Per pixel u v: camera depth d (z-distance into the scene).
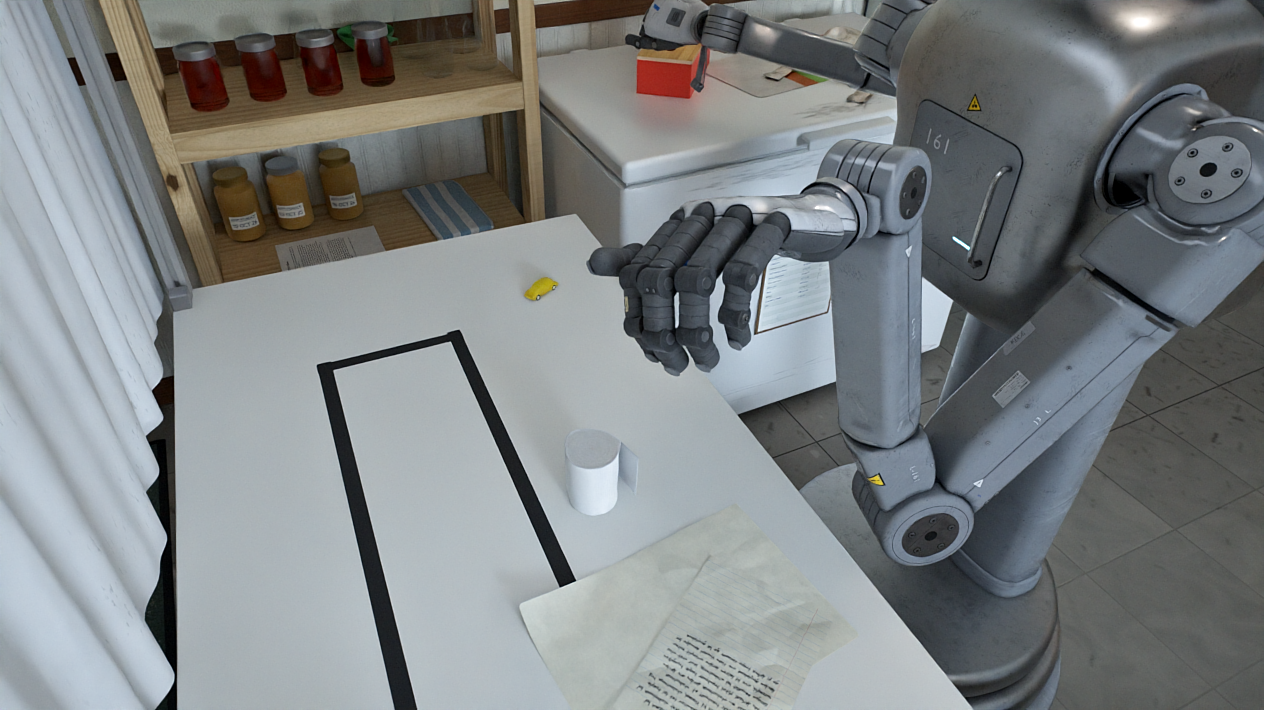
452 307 1.324
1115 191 0.912
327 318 1.296
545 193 2.139
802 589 0.906
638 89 1.929
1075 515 2.039
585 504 0.977
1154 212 0.837
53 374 0.755
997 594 1.517
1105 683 1.689
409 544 0.949
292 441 1.079
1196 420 2.321
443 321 1.294
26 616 0.576
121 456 0.863
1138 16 0.854
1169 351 2.570
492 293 1.357
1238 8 0.877
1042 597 1.518
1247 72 0.884
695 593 0.899
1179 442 2.250
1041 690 1.491
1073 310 0.881
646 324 0.611
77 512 0.682
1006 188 0.960
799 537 0.964
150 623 1.762
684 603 0.889
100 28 1.776
